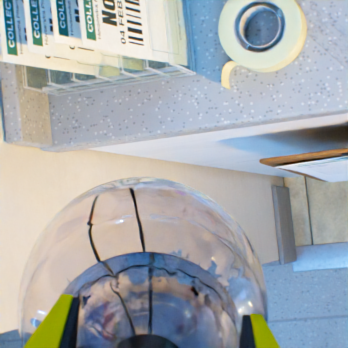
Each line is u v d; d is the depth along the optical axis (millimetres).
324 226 1534
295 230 1548
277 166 810
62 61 626
